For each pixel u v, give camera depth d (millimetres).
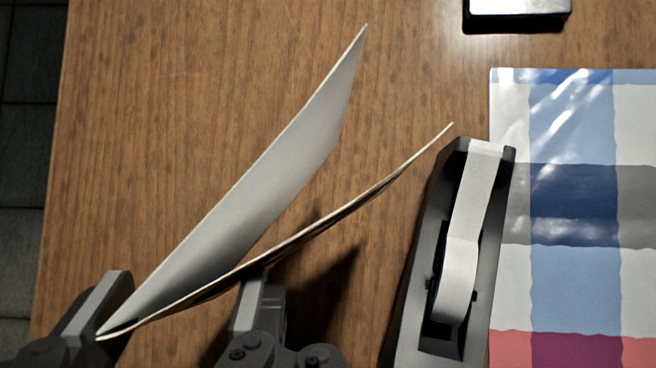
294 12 416
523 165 383
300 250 389
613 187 374
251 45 415
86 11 431
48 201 411
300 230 391
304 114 179
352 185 393
